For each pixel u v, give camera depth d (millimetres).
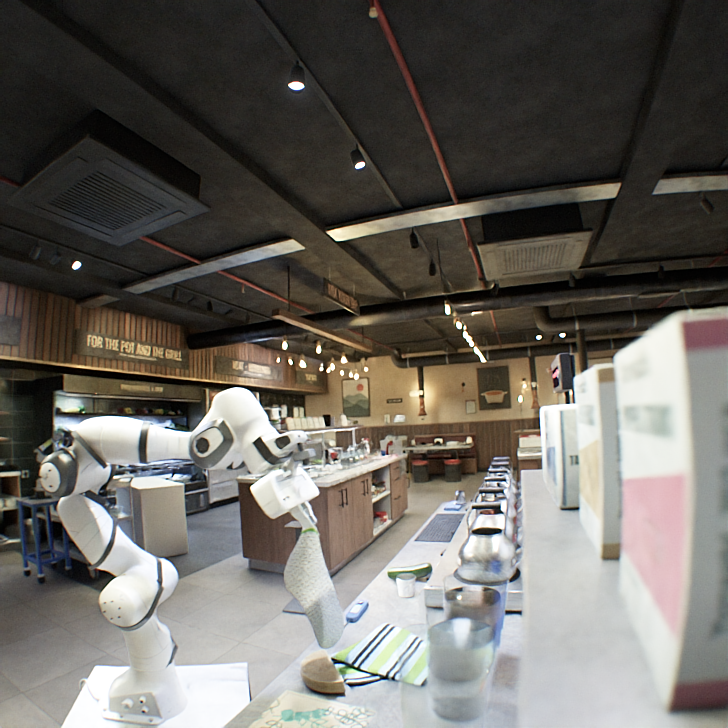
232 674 983
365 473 4331
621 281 4105
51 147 1806
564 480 477
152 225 2456
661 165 2092
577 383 411
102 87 1434
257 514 3721
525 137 2116
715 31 1047
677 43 1170
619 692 134
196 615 2640
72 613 2414
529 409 9176
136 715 737
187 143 1949
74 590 2821
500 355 8608
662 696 120
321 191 2743
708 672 109
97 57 1262
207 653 2127
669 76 1367
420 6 1278
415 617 976
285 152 2262
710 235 3193
